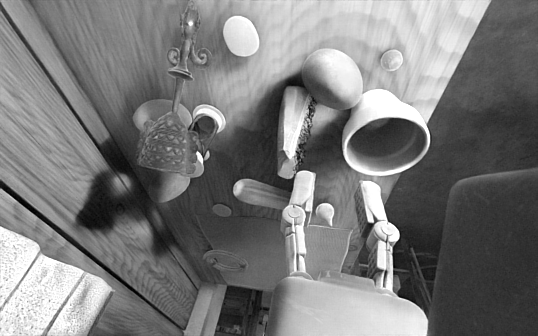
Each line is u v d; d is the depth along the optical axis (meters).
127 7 0.322
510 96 1.154
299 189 0.144
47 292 0.295
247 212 0.631
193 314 1.011
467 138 1.346
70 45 0.372
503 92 1.146
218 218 0.670
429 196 1.713
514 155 1.379
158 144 0.281
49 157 0.384
